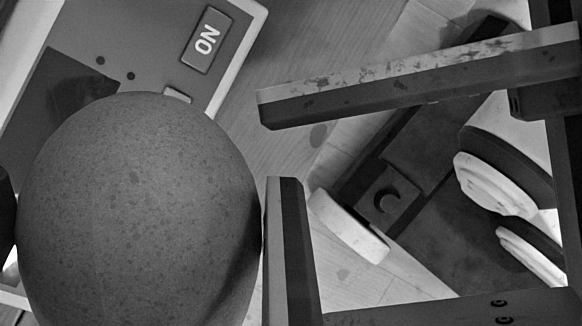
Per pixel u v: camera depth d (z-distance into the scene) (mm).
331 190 1145
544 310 106
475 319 108
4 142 271
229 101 335
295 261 91
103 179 100
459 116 947
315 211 988
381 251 981
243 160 125
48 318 104
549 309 106
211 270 106
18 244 107
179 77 293
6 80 266
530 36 83
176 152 106
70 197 100
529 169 522
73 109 278
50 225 100
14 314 342
